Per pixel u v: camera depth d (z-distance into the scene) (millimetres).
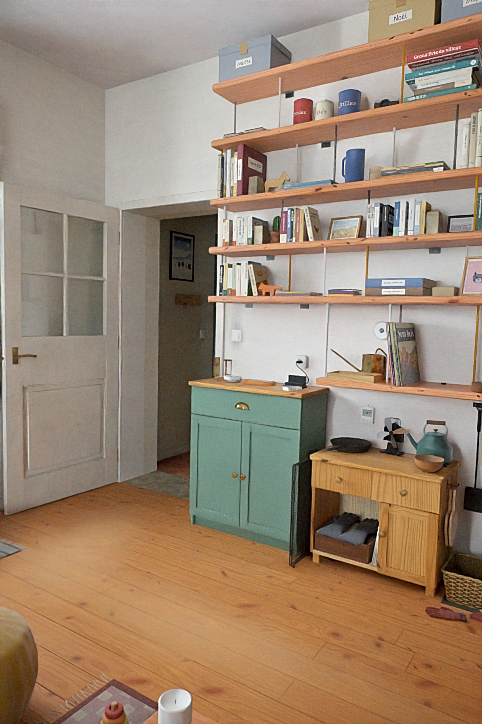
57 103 3728
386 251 2962
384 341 2997
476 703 1871
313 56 3131
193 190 3669
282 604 2483
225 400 3180
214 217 5330
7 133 3434
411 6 2566
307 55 3151
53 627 2256
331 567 2864
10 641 1658
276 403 2989
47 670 1985
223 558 2939
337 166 3089
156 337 4447
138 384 4308
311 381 3261
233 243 3239
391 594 2599
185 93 3658
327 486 2819
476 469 2736
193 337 5182
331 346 3175
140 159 3919
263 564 2879
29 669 1672
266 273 3390
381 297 2720
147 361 4377
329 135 2993
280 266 3332
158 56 3524
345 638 2232
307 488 2957
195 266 5132
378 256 2988
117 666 2017
